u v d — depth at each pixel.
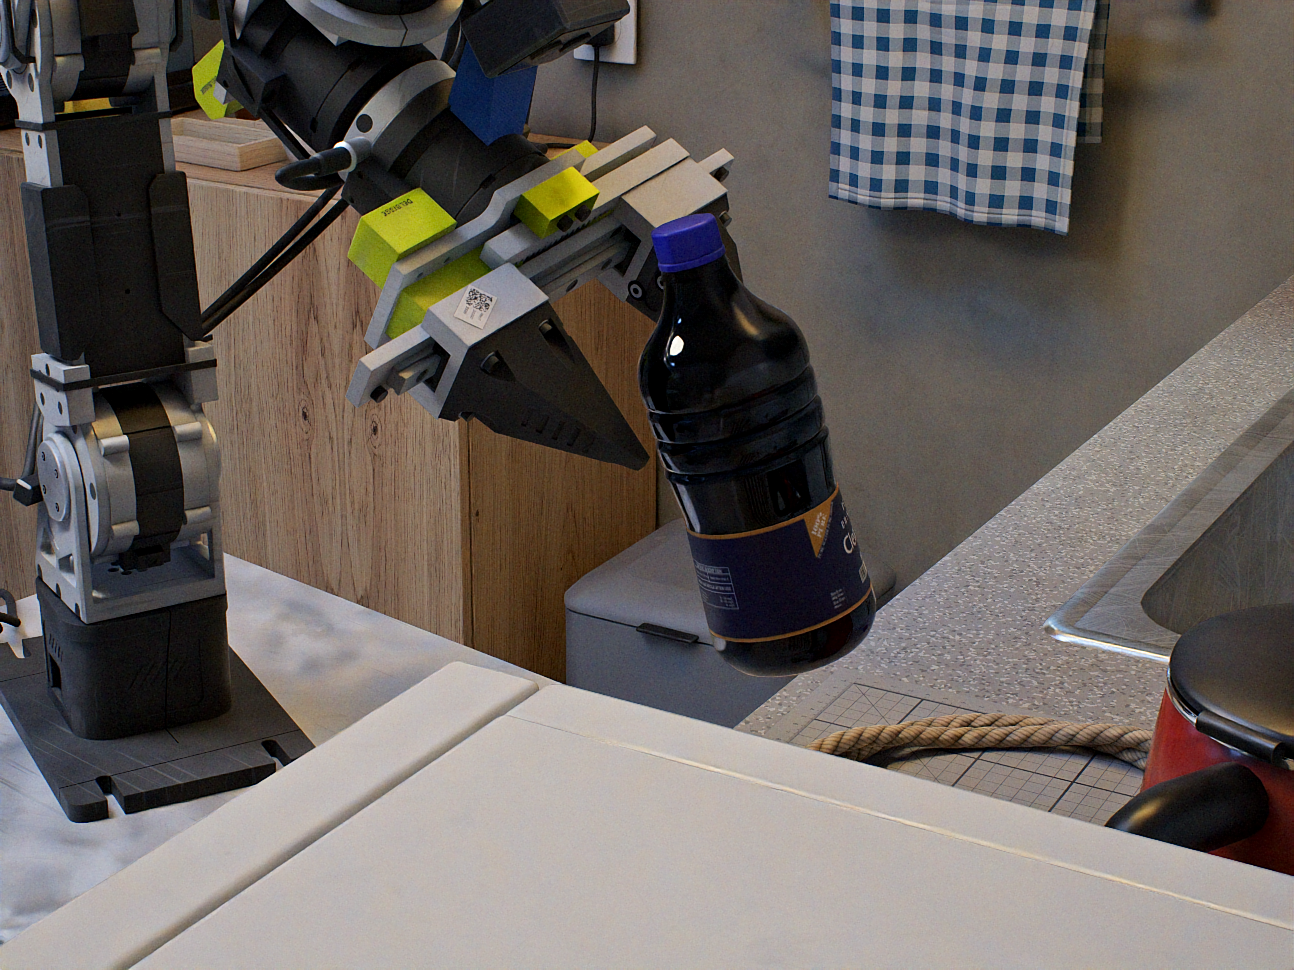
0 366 2.739
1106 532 1.431
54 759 1.143
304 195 2.443
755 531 0.787
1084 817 1.075
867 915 0.483
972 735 1.136
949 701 1.193
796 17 2.537
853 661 1.246
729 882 0.496
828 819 0.523
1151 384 2.452
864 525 2.690
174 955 0.467
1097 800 1.091
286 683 1.251
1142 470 1.540
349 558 2.541
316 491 2.536
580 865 0.503
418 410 2.426
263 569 1.405
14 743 1.181
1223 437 1.605
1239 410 1.662
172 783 1.119
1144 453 1.572
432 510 2.458
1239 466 1.541
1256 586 1.541
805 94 2.560
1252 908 0.487
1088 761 1.129
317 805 0.532
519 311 0.777
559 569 2.643
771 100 2.584
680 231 0.772
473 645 2.512
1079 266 2.454
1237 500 1.483
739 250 2.665
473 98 0.806
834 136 2.445
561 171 0.811
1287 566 1.609
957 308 2.543
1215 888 0.495
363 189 0.813
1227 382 1.726
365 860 0.504
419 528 2.475
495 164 0.807
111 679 1.153
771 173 2.613
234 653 1.264
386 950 0.470
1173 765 0.718
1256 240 2.346
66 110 2.597
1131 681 1.224
